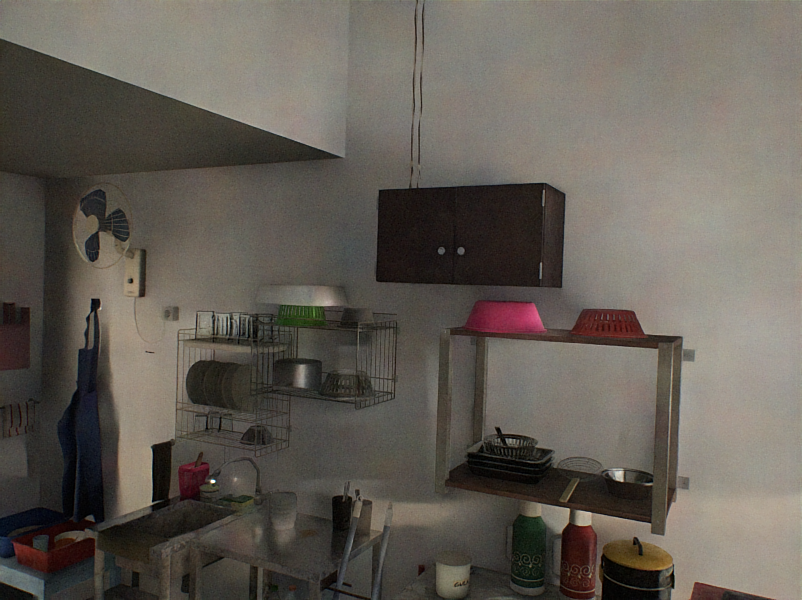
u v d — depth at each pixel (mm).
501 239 2147
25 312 3533
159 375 3241
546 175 2359
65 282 3558
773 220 2036
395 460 2644
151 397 3267
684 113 2150
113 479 3395
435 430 2563
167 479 3154
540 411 2373
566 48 2324
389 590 2660
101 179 3424
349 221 2737
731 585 2095
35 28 1545
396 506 2643
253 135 2376
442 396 2142
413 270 2294
